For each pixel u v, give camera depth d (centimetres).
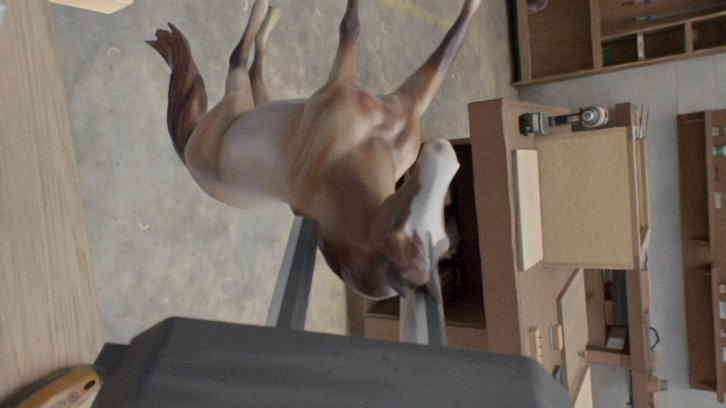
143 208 125.9
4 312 38.1
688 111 365.8
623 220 161.1
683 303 383.6
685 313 383.8
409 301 16.0
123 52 123.1
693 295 377.6
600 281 354.7
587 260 168.5
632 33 356.7
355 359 11.7
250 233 156.5
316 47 189.1
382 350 12.0
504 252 150.1
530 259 156.0
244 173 22.6
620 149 158.9
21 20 39.9
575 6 393.7
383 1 234.1
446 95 293.8
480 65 346.7
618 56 382.6
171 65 29.8
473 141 150.6
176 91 28.9
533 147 171.9
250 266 156.0
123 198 121.6
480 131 149.0
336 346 12.0
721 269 366.2
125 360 12.1
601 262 166.3
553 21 403.5
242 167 22.5
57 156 41.7
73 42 113.2
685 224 374.1
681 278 382.1
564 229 171.1
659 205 383.2
